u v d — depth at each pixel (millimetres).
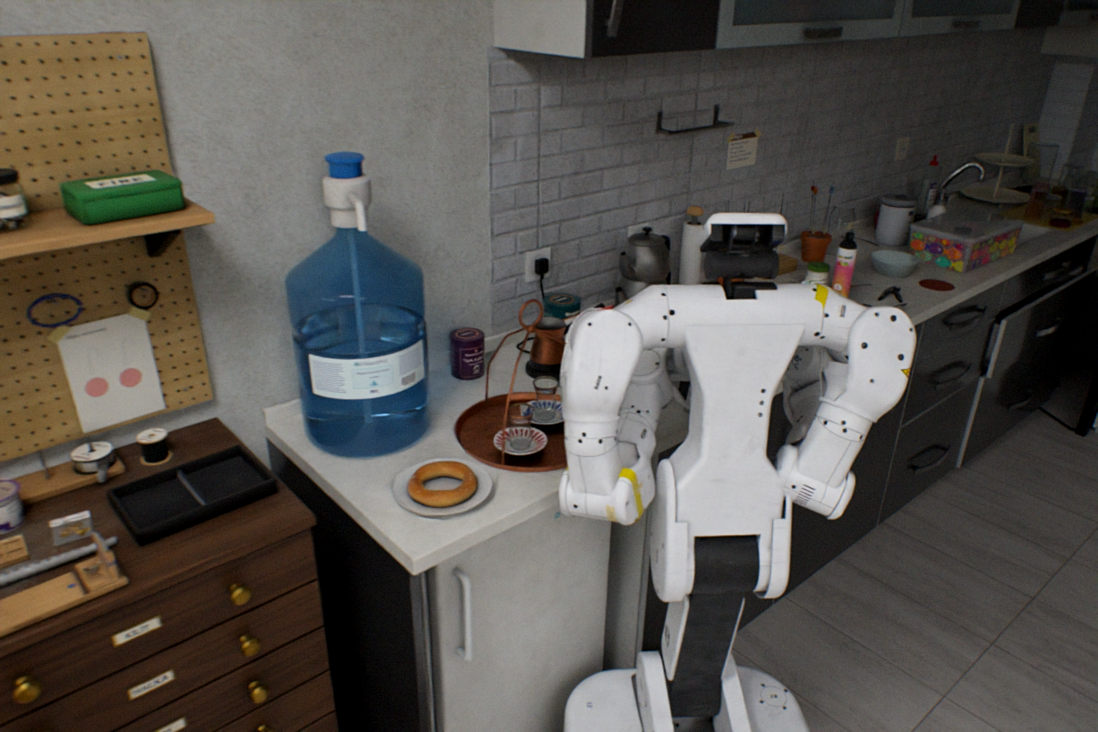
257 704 1487
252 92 1551
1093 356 4104
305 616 1492
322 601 1830
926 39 3121
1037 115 4087
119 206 1307
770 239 1293
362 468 1641
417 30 1731
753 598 2380
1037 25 2992
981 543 2906
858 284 2655
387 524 1478
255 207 1630
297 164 1657
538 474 1633
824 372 1416
